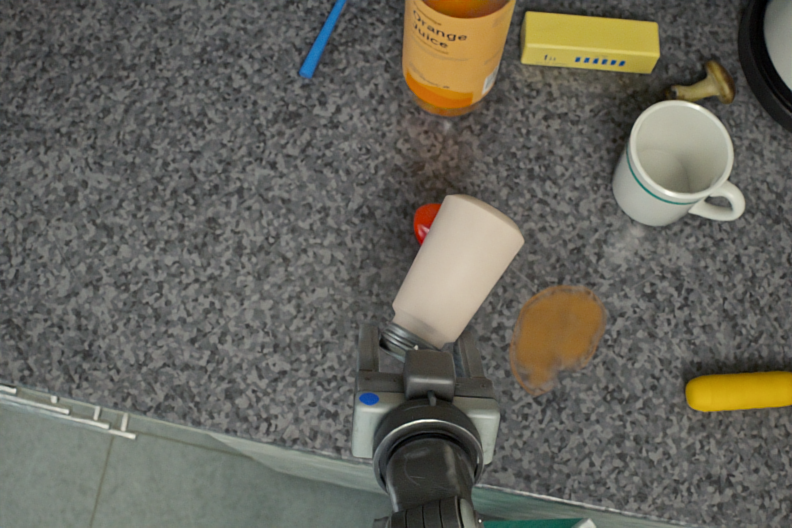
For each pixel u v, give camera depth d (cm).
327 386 69.8
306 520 153.7
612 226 73.5
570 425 69.2
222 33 77.8
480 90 72.1
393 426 47.0
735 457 68.6
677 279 72.4
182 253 72.5
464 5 64.6
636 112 76.3
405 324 56.9
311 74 76.2
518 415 69.4
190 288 71.7
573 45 74.2
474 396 50.8
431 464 44.5
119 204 73.5
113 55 77.2
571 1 79.1
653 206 68.9
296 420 69.1
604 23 74.8
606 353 70.7
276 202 73.7
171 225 73.1
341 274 72.2
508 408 69.5
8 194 73.7
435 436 46.7
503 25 63.7
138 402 69.3
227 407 69.3
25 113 75.7
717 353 70.8
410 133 75.5
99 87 76.4
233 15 78.3
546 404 69.6
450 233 56.6
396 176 74.4
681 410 69.6
